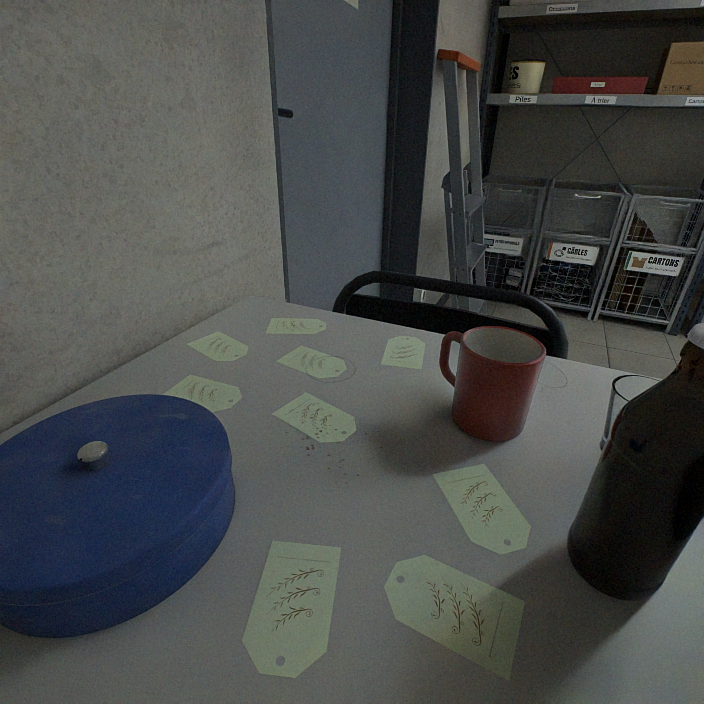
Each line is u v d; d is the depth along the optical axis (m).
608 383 0.523
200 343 0.602
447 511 0.352
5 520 0.270
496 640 0.265
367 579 0.300
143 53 0.513
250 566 0.307
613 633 0.269
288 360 0.563
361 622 0.274
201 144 0.628
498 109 2.568
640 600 0.287
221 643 0.262
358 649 0.260
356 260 1.640
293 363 0.557
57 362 0.501
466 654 0.258
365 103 1.421
